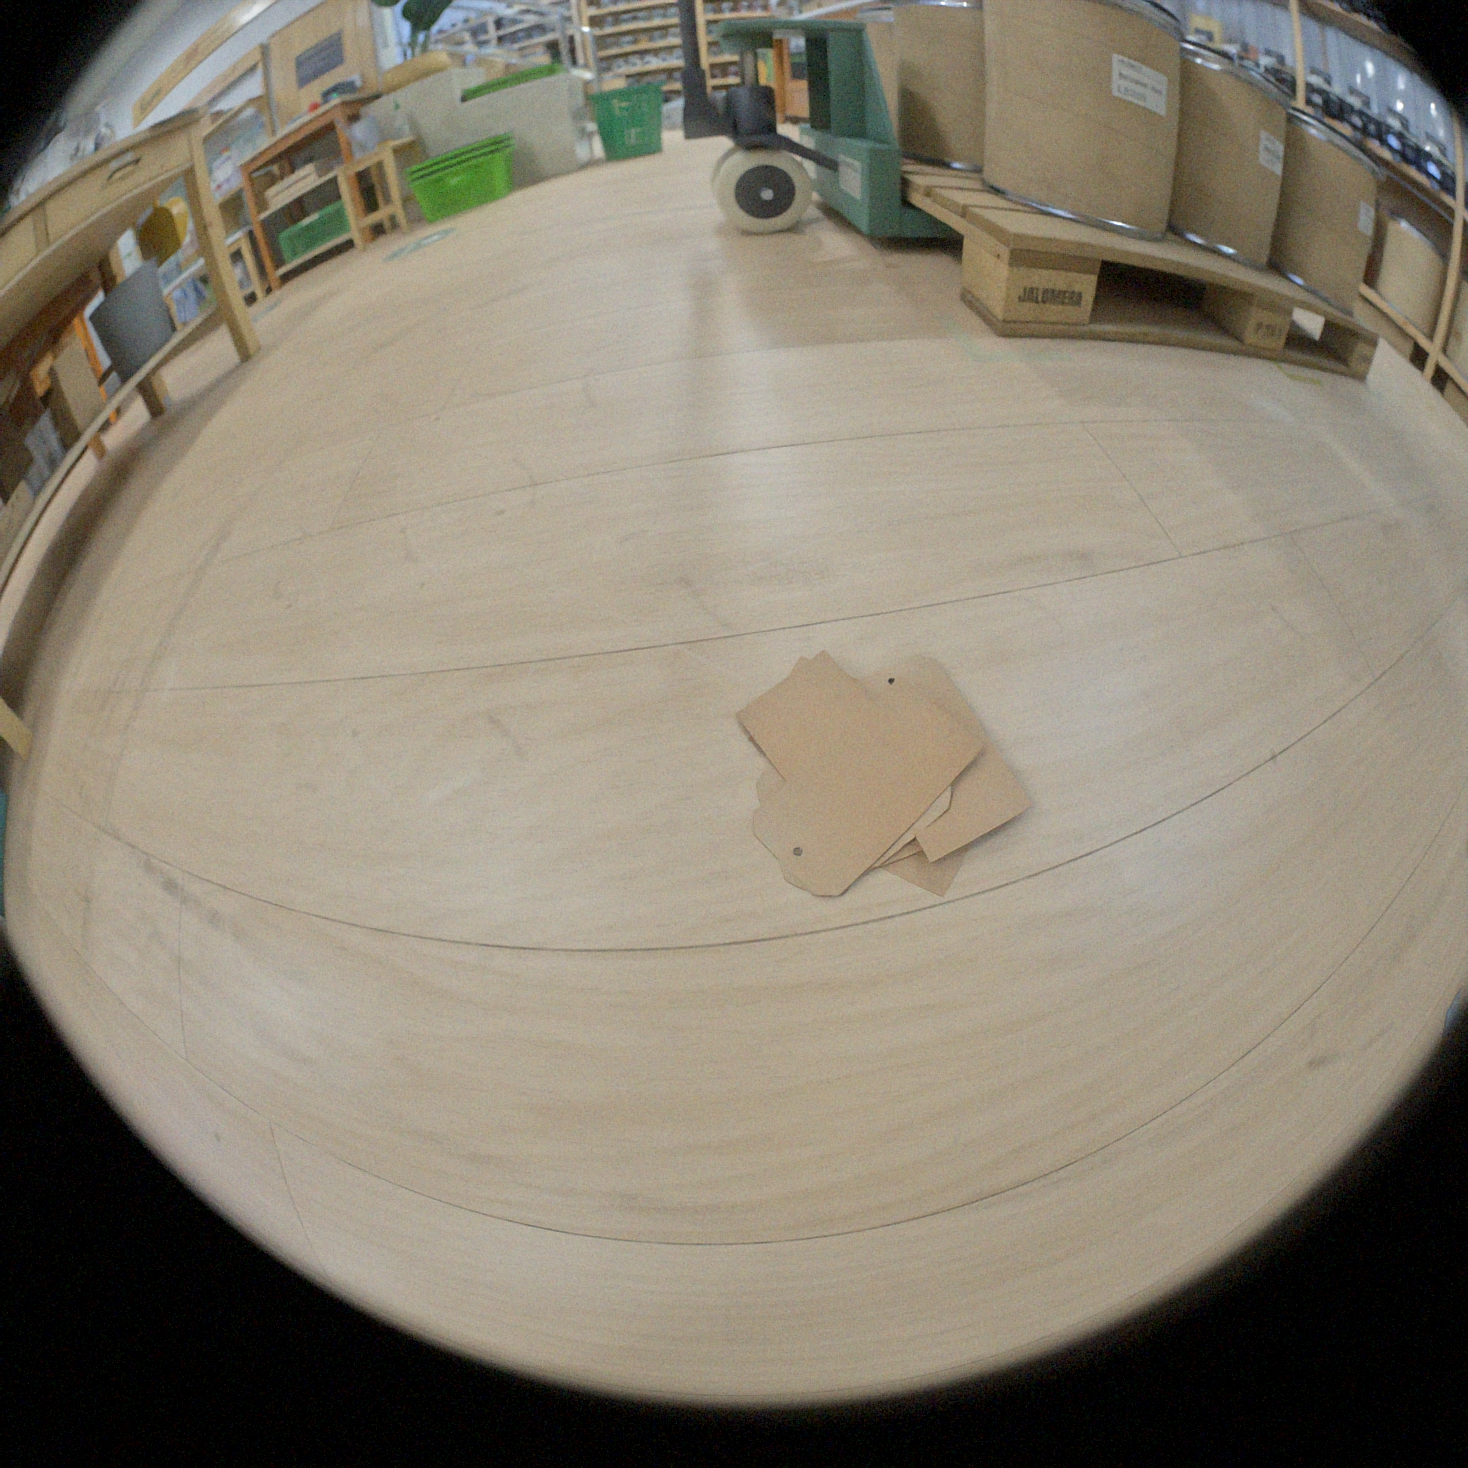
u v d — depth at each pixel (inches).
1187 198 24.47
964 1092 6.91
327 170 68.59
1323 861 7.70
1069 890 9.55
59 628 16.89
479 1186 5.06
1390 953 4.22
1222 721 11.40
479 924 9.82
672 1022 8.55
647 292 31.35
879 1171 5.86
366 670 14.52
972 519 17.00
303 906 9.39
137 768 11.11
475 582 16.62
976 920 9.51
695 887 10.56
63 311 18.11
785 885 10.50
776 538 16.96
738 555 16.61
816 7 80.47
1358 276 20.36
